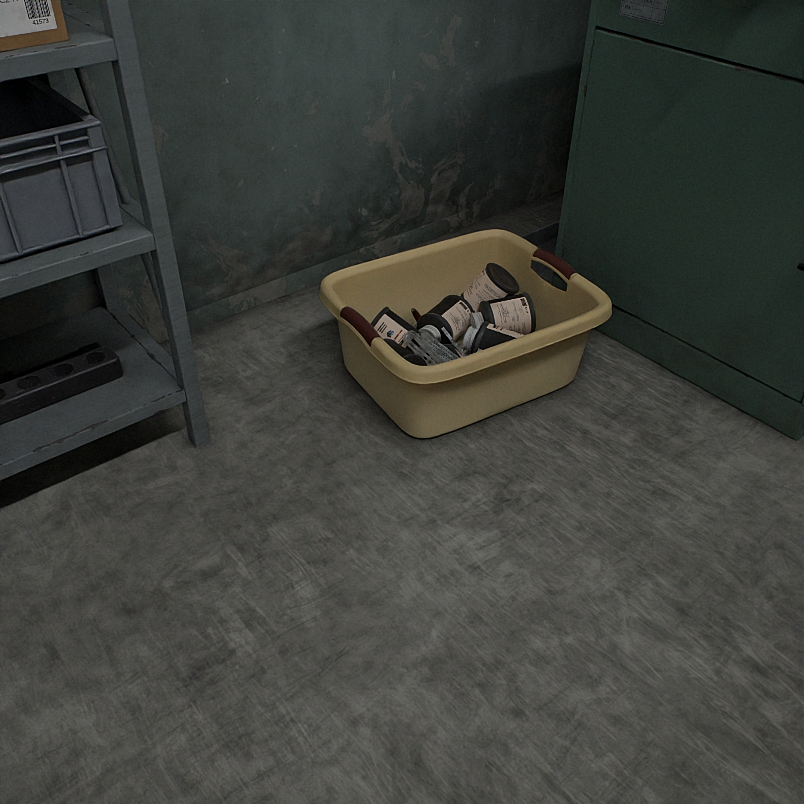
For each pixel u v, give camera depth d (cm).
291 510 138.0
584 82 158.7
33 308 155.0
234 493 141.1
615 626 120.0
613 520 136.8
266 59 160.4
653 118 149.6
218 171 165.8
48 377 136.9
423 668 114.1
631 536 134.0
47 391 135.6
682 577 127.3
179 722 107.4
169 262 127.2
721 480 144.7
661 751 104.8
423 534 134.0
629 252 166.2
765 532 134.9
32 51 100.4
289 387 165.1
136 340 153.5
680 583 126.4
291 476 144.6
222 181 167.6
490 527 135.3
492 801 99.6
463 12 186.0
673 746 105.4
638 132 153.3
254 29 155.7
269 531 134.2
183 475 144.5
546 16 203.4
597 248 172.5
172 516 136.7
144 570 127.5
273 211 179.5
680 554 131.0
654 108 148.6
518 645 117.2
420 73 186.8
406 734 106.4
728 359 157.5
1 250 113.9
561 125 228.0
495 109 208.1
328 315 186.7
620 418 158.2
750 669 114.4
